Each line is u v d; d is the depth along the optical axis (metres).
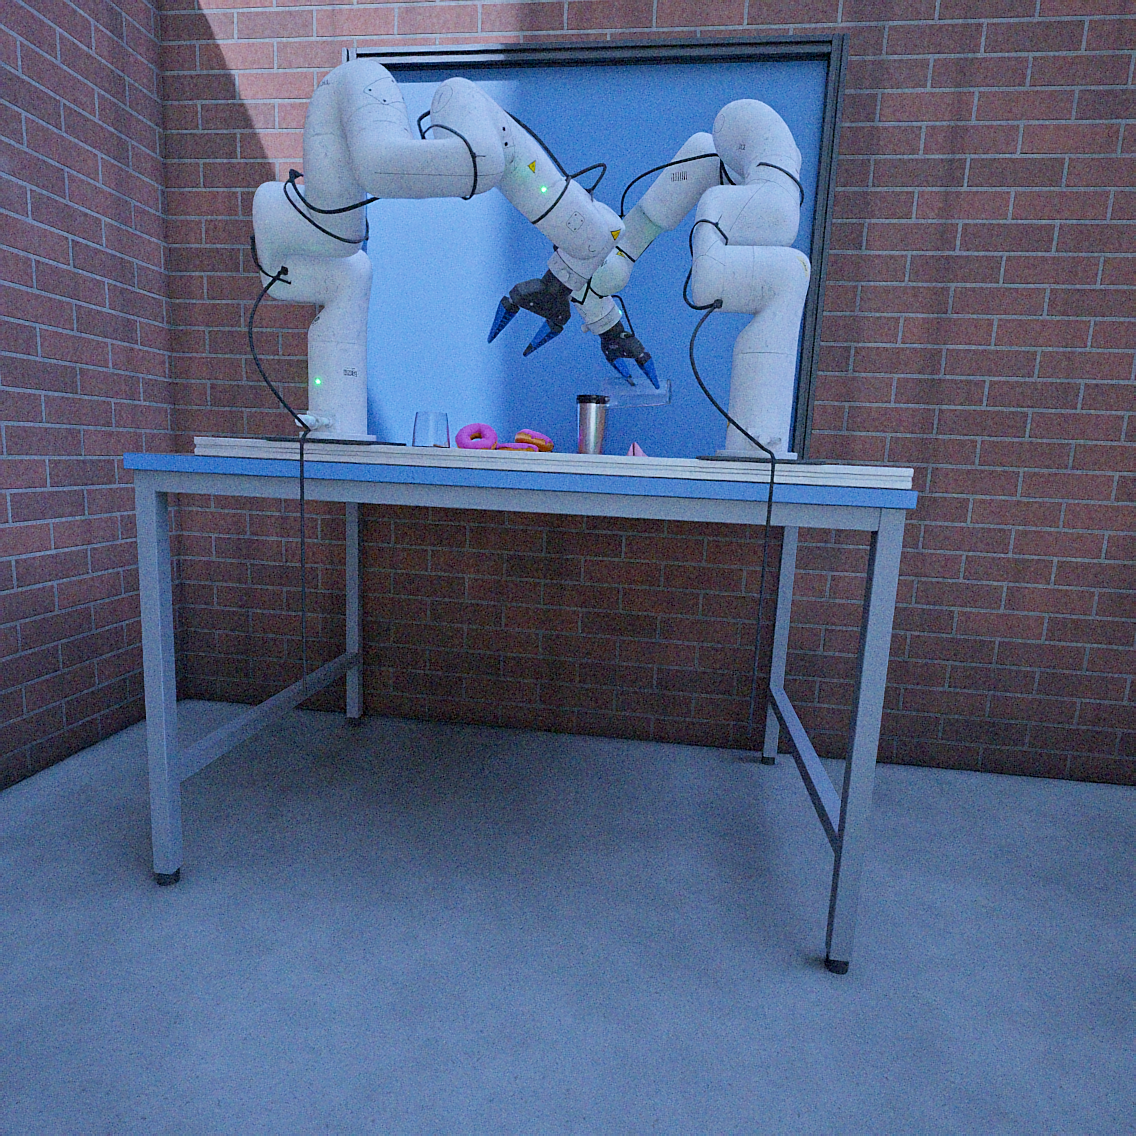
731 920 1.329
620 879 1.442
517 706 2.187
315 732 2.107
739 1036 1.061
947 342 1.879
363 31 1.950
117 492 1.979
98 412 1.895
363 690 2.246
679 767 1.979
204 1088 0.937
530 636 2.148
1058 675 1.969
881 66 1.803
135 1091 0.928
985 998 1.160
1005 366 1.870
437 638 2.188
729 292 1.095
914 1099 0.968
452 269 1.975
